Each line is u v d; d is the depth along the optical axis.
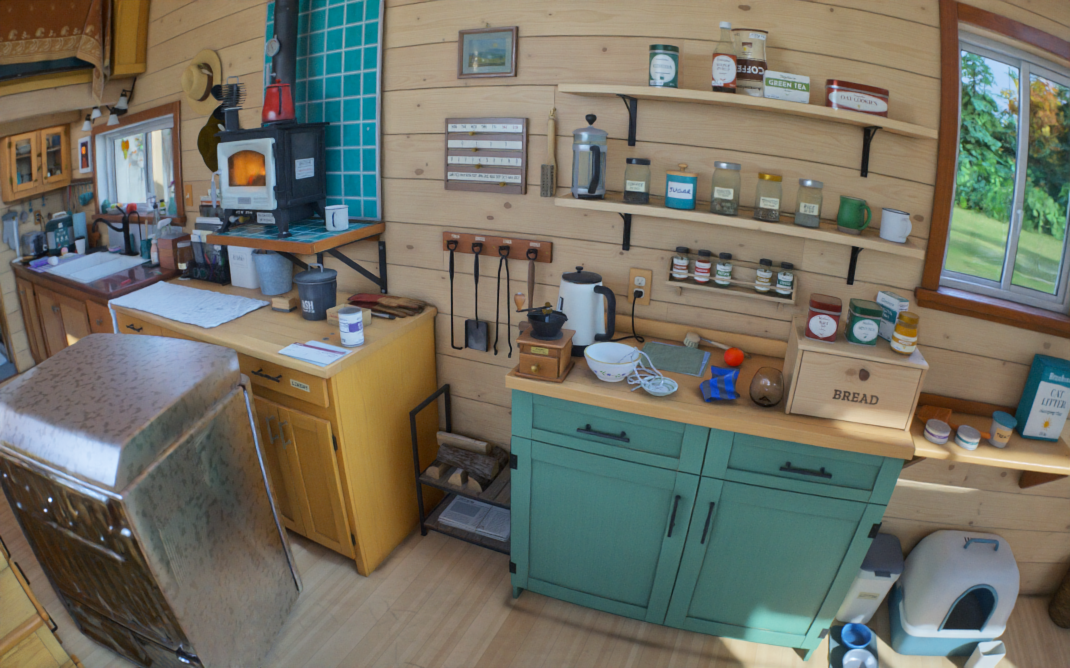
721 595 1.515
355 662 1.515
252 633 1.370
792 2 1.323
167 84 2.385
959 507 1.551
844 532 1.303
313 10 1.877
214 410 1.287
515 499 1.670
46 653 0.802
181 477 1.125
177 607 1.036
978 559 1.316
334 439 1.691
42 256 2.967
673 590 1.565
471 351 2.124
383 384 1.875
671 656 1.590
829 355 1.245
